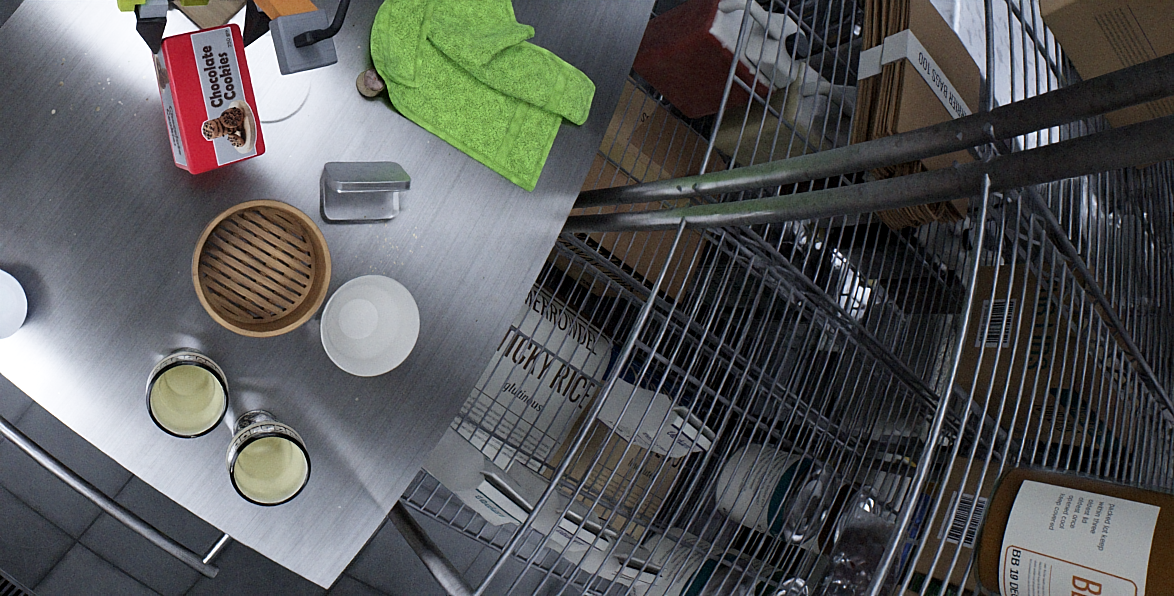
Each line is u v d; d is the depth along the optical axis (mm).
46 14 767
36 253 664
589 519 589
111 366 622
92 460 1216
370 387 620
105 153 709
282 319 627
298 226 675
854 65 848
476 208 697
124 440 592
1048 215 192
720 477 697
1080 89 152
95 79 740
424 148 722
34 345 626
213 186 700
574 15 792
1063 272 173
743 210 445
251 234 671
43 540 1132
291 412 609
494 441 897
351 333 639
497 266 671
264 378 623
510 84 733
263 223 675
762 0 1300
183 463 584
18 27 759
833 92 684
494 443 895
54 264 661
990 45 241
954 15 642
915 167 458
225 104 551
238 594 1097
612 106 746
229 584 1107
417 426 603
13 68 741
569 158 720
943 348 751
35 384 610
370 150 720
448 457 692
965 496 308
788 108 743
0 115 719
